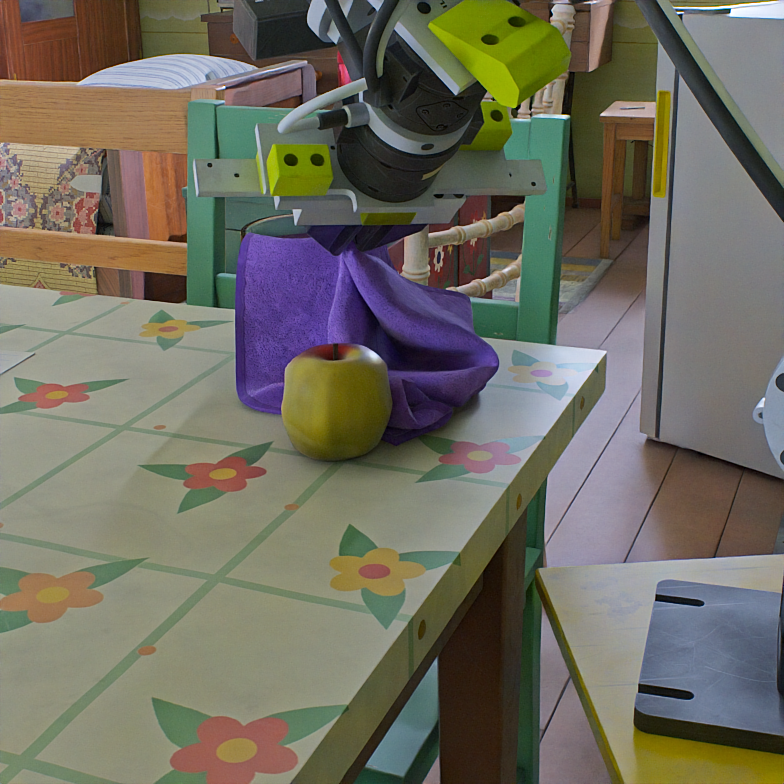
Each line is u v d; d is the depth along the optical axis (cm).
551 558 216.3
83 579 59.1
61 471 70.6
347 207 69.4
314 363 68.8
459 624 89.3
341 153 67.5
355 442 69.6
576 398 81.0
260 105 316.5
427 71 57.1
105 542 62.5
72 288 278.5
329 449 69.5
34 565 60.4
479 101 60.9
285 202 67.7
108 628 55.0
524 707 132.7
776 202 38.5
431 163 64.2
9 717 49.0
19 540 62.9
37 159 276.0
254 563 60.3
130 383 83.7
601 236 397.8
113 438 74.9
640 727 57.5
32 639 54.2
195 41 507.2
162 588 58.2
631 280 376.1
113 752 46.8
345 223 71.4
